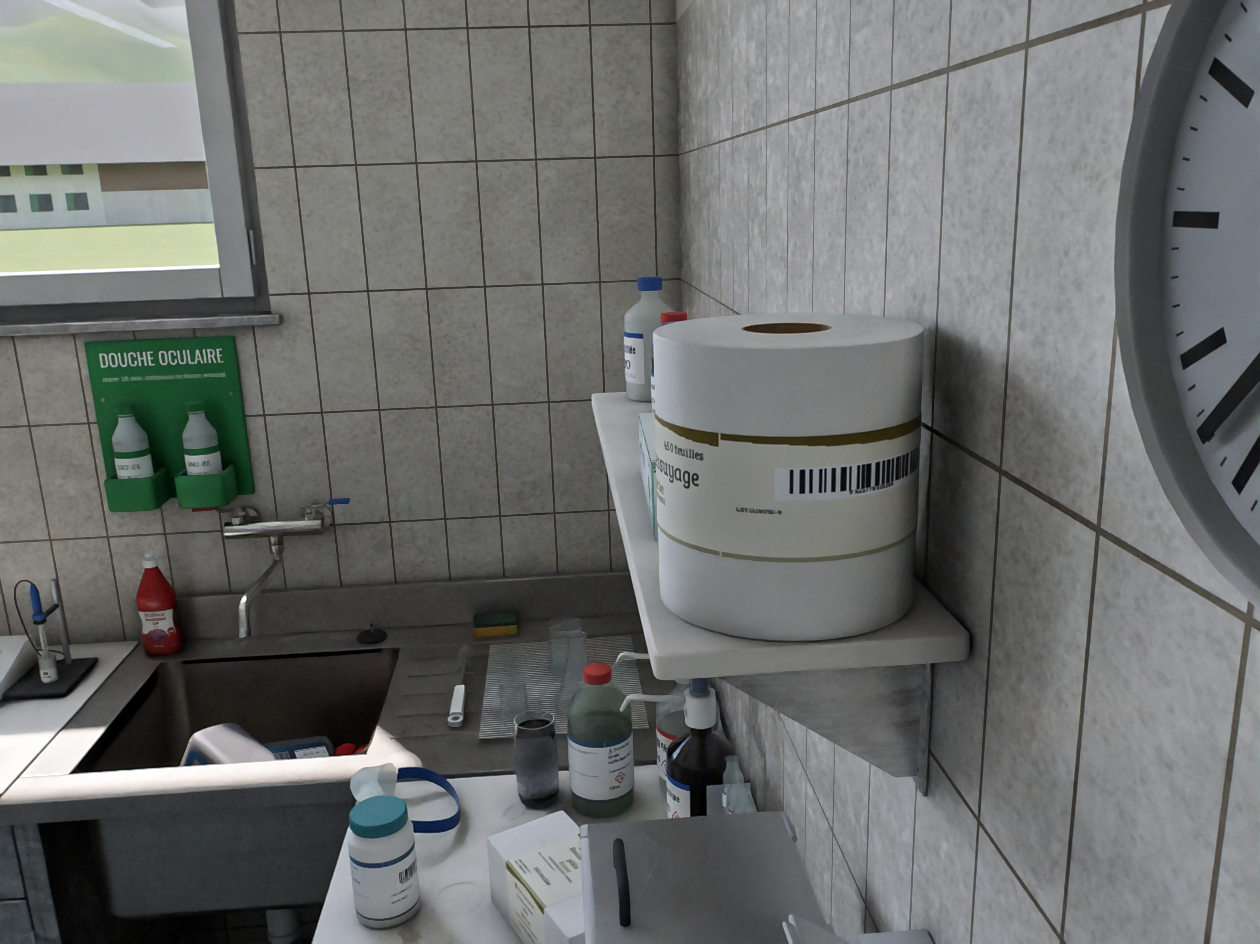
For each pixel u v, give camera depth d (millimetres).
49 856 1749
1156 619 490
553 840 1369
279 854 1829
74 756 1819
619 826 1046
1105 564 534
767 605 700
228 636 2296
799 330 770
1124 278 426
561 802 1632
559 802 1632
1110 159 510
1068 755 585
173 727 2216
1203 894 465
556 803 1630
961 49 683
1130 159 415
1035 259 594
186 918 2411
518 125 2094
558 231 2153
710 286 1794
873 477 685
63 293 2129
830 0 979
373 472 2253
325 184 2095
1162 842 495
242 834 1814
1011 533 644
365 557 2300
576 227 2154
